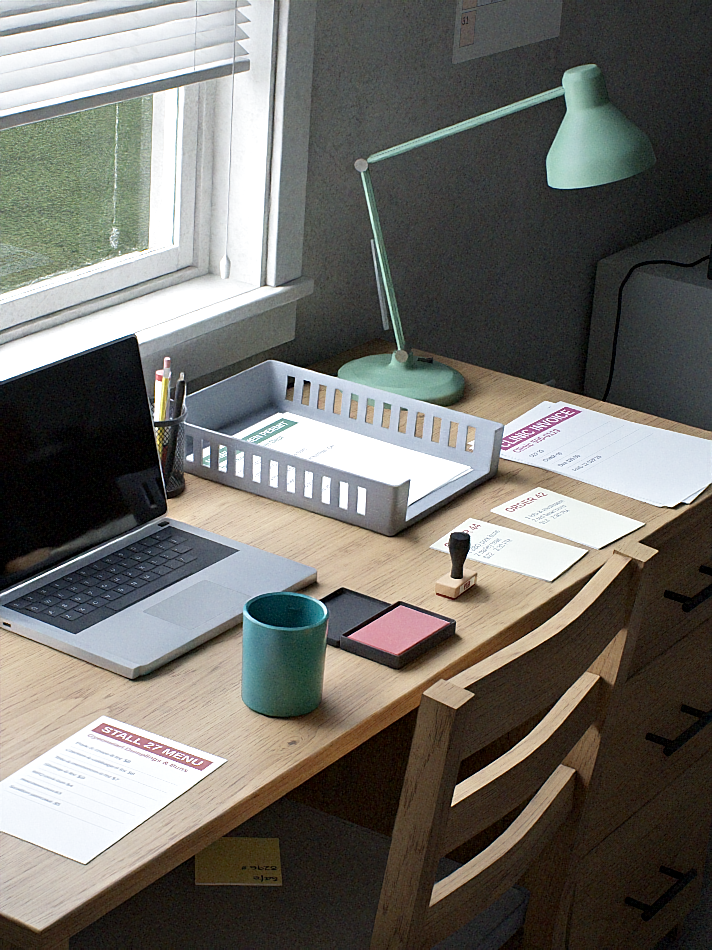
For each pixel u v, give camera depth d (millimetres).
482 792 2008
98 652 2219
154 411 2649
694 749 2960
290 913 2311
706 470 2795
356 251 3130
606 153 2787
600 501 2690
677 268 3704
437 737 1875
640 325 3704
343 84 2993
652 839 2920
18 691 2163
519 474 2753
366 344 3163
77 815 1961
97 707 2144
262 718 2145
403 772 2848
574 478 2748
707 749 3001
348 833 2461
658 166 3861
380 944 1975
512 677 1954
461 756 1909
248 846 2414
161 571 2398
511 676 1952
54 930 1812
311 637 2120
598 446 2847
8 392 2322
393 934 1964
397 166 3160
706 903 3254
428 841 1915
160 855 1915
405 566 2484
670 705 2847
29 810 1964
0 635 2269
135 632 2264
